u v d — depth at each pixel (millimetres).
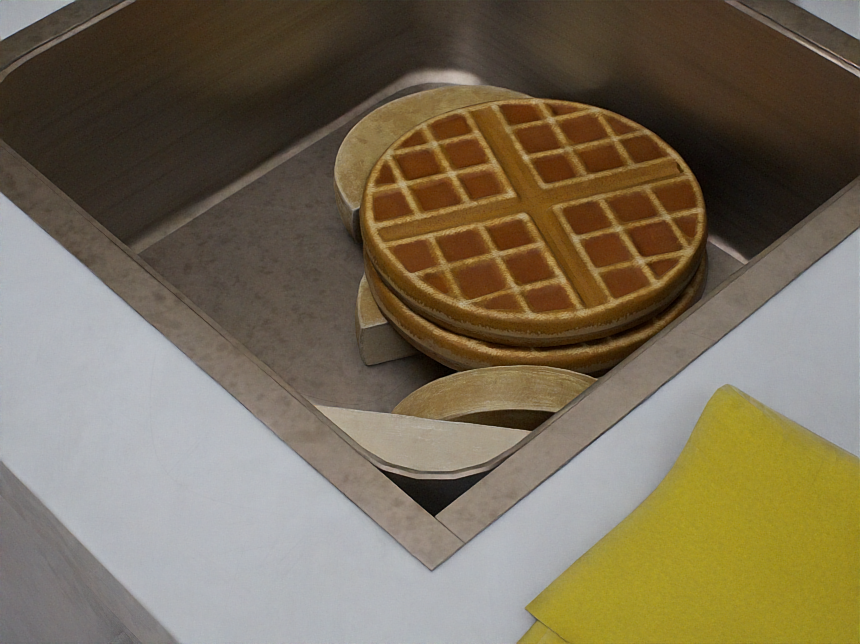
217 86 921
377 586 614
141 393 679
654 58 895
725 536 612
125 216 924
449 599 610
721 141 889
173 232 947
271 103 958
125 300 711
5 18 843
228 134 947
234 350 690
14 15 845
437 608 607
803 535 600
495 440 753
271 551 626
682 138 911
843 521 594
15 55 821
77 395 679
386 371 874
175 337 696
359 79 1001
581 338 811
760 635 588
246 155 966
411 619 605
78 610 827
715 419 621
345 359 880
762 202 889
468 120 908
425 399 785
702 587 602
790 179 864
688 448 626
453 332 822
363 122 963
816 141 836
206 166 948
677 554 611
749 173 885
